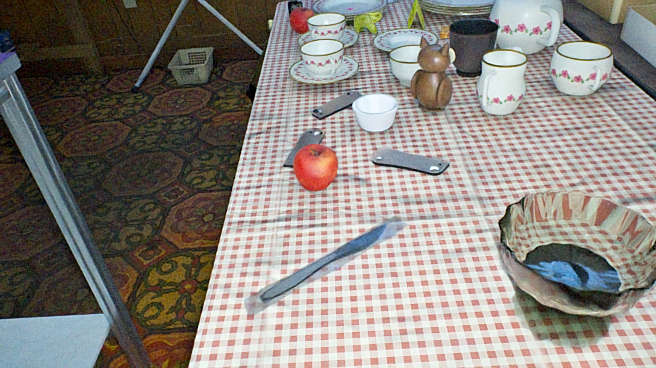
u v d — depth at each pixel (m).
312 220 0.671
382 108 0.872
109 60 3.163
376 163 0.763
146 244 1.802
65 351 1.166
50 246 1.837
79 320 1.238
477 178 0.717
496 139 0.796
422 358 0.489
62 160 2.330
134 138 2.446
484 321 0.518
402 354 0.495
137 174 2.182
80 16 2.933
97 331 1.206
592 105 0.857
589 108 0.850
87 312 1.565
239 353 0.511
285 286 0.576
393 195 0.701
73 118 2.677
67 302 1.606
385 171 0.749
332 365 0.491
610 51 0.860
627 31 1.047
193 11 3.006
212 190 2.040
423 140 0.811
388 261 0.598
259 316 0.547
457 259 0.592
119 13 2.944
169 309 1.547
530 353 0.484
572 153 0.748
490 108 0.850
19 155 2.400
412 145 0.802
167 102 2.745
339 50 0.983
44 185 0.982
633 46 1.026
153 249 1.778
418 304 0.543
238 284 0.588
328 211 0.684
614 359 0.473
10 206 2.064
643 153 0.733
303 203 0.703
